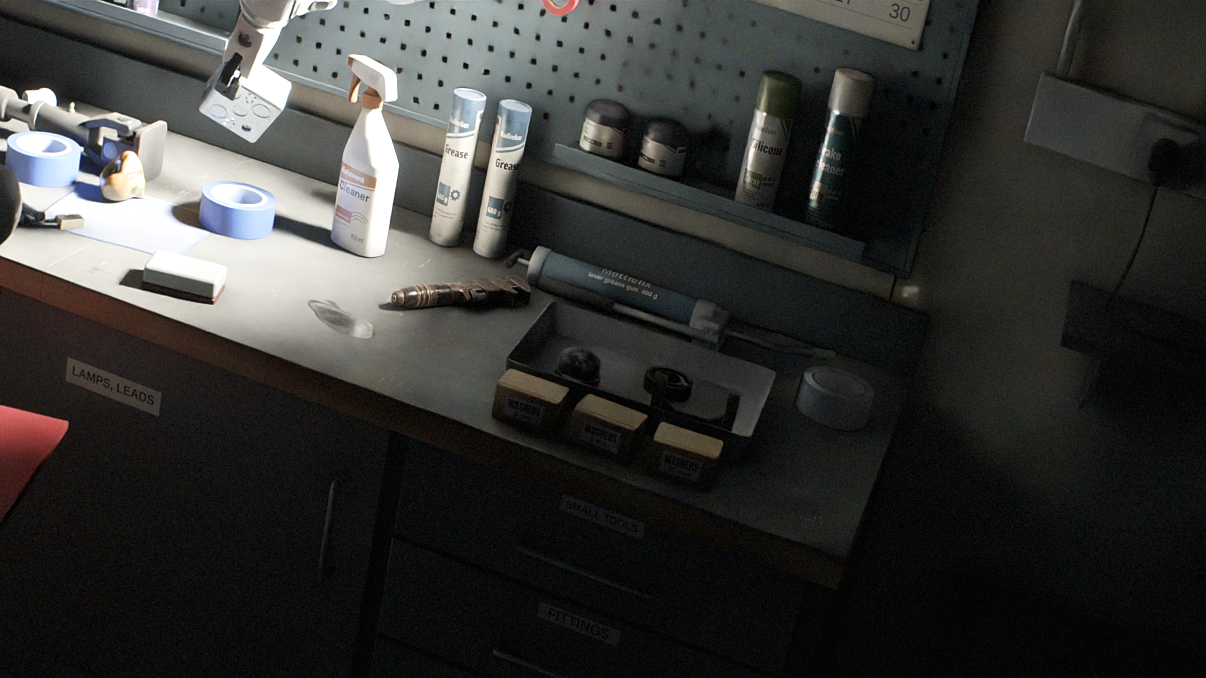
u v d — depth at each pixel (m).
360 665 2.680
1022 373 2.940
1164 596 2.972
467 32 3.022
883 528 3.084
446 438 2.481
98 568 2.748
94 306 2.588
